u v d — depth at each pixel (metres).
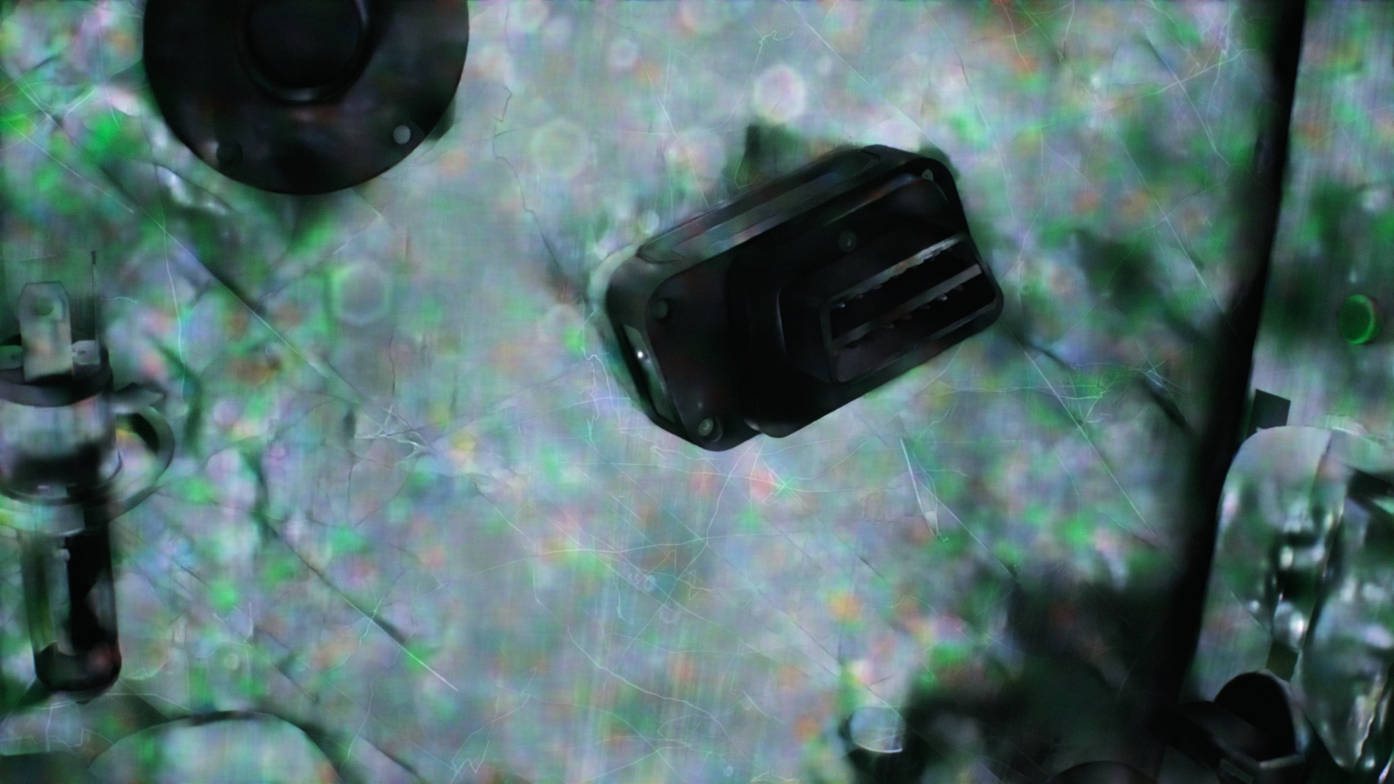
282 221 0.274
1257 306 0.377
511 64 0.285
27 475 0.235
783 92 0.309
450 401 0.296
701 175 0.306
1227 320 0.374
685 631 0.329
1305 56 0.351
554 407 0.305
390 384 0.290
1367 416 0.331
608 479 0.313
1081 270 0.351
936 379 0.341
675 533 0.323
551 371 0.303
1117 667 0.386
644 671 0.327
